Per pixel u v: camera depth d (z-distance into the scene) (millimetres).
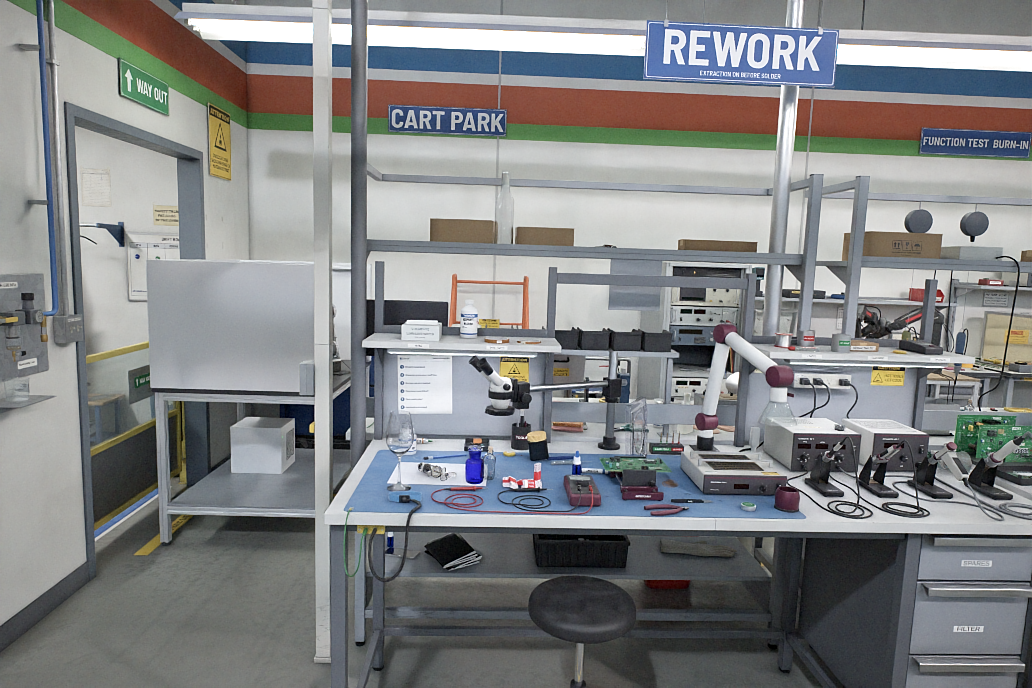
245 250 5066
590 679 2540
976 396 4219
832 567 2355
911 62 3690
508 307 5291
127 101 3386
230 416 4860
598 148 5166
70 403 2991
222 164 4562
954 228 5360
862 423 2405
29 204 2691
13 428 2635
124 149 5022
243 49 4912
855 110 5209
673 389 4731
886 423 2418
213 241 4479
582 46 3644
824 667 2666
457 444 2447
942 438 2774
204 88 4273
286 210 5127
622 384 2455
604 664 2638
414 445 2295
